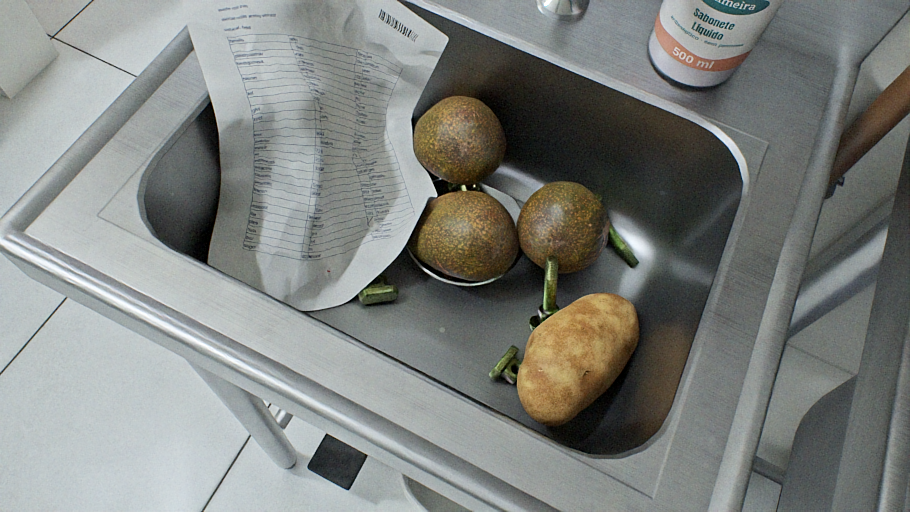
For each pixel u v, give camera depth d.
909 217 0.491
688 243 0.538
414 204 0.595
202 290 0.409
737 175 0.489
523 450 0.381
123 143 0.452
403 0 0.537
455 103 0.546
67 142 1.466
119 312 0.399
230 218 0.529
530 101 0.556
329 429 0.400
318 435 1.228
